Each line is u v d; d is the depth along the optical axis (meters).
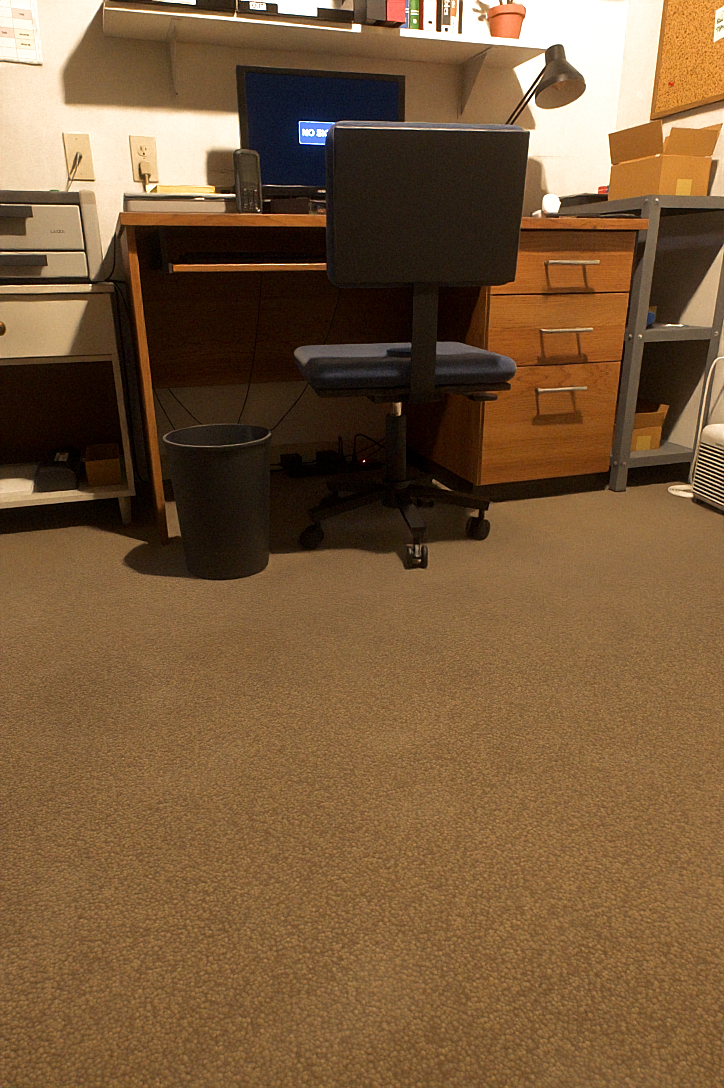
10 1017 0.647
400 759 0.983
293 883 0.786
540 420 1.983
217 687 1.158
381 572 1.593
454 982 0.675
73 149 1.944
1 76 1.848
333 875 0.796
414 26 1.930
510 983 0.673
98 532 1.857
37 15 1.829
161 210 1.577
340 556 1.685
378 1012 0.648
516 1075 0.596
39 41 1.848
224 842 0.843
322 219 1.602
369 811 0.889
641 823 0.865
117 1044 0.624
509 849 0.829
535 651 1.257
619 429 2.095
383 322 2.303
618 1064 0.604
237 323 2.164
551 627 1.341
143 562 1.662
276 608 1.428
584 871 0.797
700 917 0.740
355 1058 0.611
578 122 2.356
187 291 2.091
